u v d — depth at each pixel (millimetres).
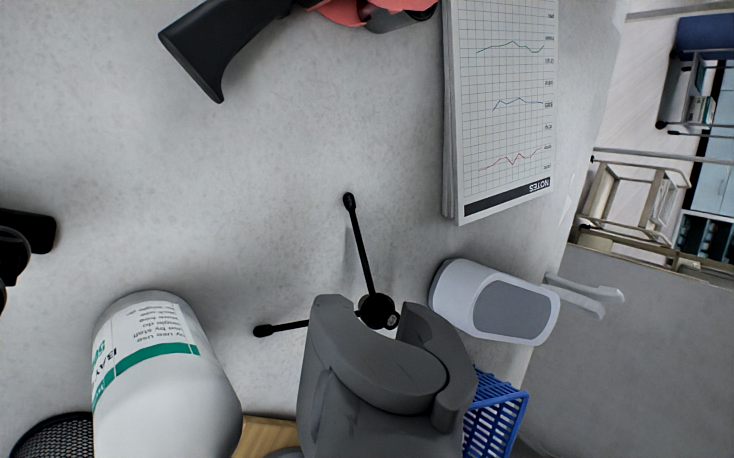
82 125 239
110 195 257
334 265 376
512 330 457
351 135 355
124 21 238
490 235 505
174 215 284
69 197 243
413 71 378
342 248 377
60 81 226
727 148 3874
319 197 350
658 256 4077
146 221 274
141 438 166
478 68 403
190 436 173
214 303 316
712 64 3967
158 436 168
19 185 225
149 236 277
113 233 263
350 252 383
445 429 155
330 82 331
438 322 231
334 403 165
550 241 597
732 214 3770
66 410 266
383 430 150
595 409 1952
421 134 401
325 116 336
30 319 243
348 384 171
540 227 571
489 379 503
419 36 373
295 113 320
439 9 379
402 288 435
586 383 2013
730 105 3887
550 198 570
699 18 3051
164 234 283
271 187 322
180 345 216
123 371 193
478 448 523
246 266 325
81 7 223
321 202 353
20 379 245
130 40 243
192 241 295
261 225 325
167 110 266
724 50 2848
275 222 331
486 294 409
